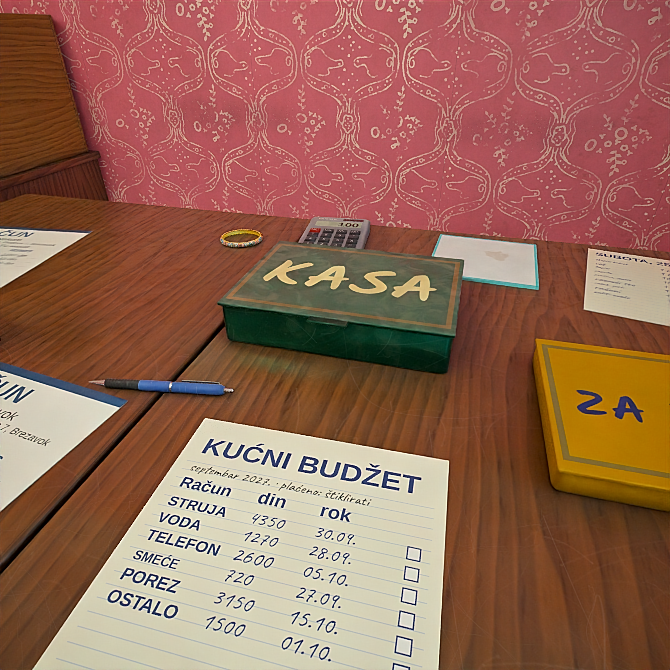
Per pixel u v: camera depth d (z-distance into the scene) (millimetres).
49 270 673
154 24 1055
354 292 505
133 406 427
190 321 552
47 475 361
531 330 532
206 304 587
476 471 362
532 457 374
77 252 727
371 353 473
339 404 428
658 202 970
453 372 467
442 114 993
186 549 308
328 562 300
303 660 254
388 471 362
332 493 345
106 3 1059
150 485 353
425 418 412
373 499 340
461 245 732
